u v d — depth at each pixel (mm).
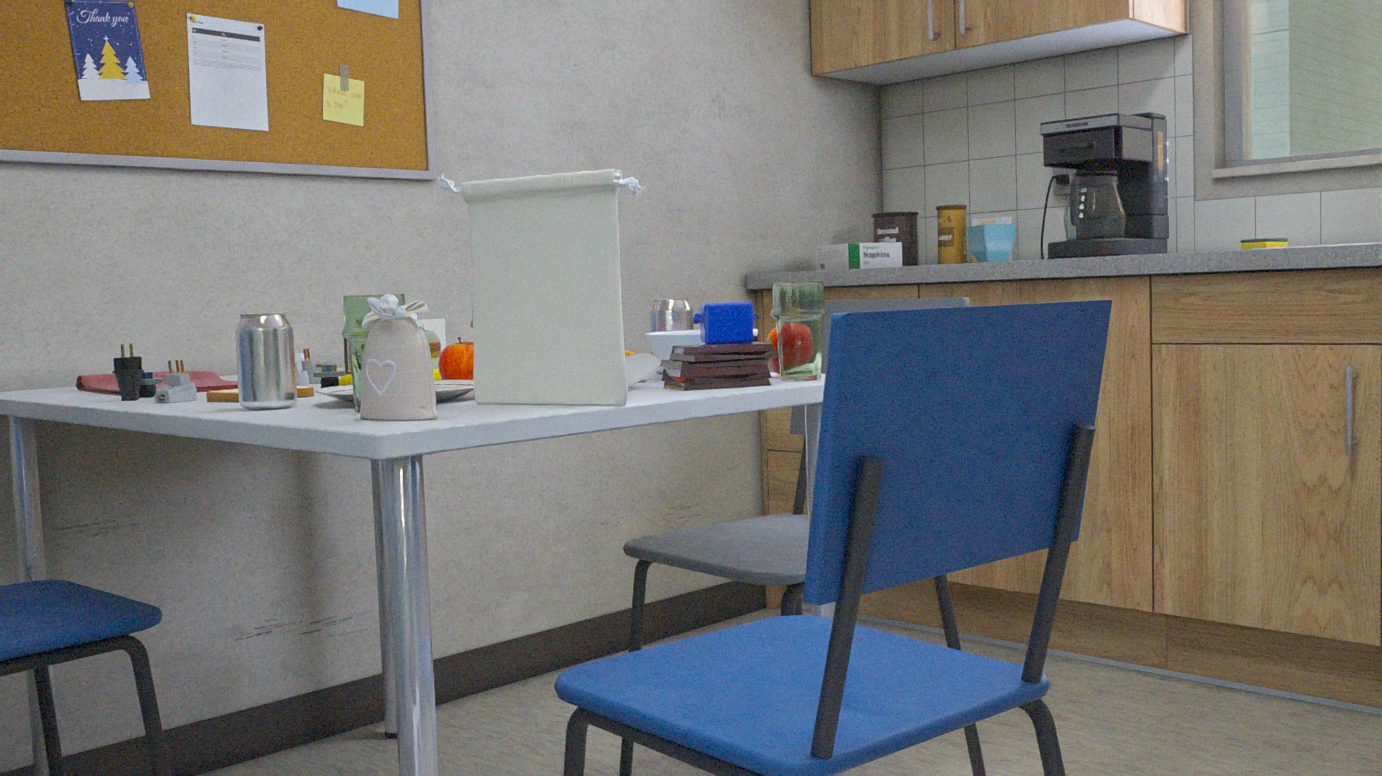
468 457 2821
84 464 2242
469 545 2828
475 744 2518
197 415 1478
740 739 1163
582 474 3055
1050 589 1273
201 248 2383
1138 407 2735
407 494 1275
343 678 2614
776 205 3527
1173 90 3218
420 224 2719
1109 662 2893
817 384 1645
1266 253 2487
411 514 1278
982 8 3219
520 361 1461
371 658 2659
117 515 2285
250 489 2463
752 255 3462
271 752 2501
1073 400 1238
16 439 2055
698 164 3308
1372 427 2412
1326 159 2961
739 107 3412
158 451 2335
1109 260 2715
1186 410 2662
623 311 3135
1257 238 2870
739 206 3421
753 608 3493
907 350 1068
